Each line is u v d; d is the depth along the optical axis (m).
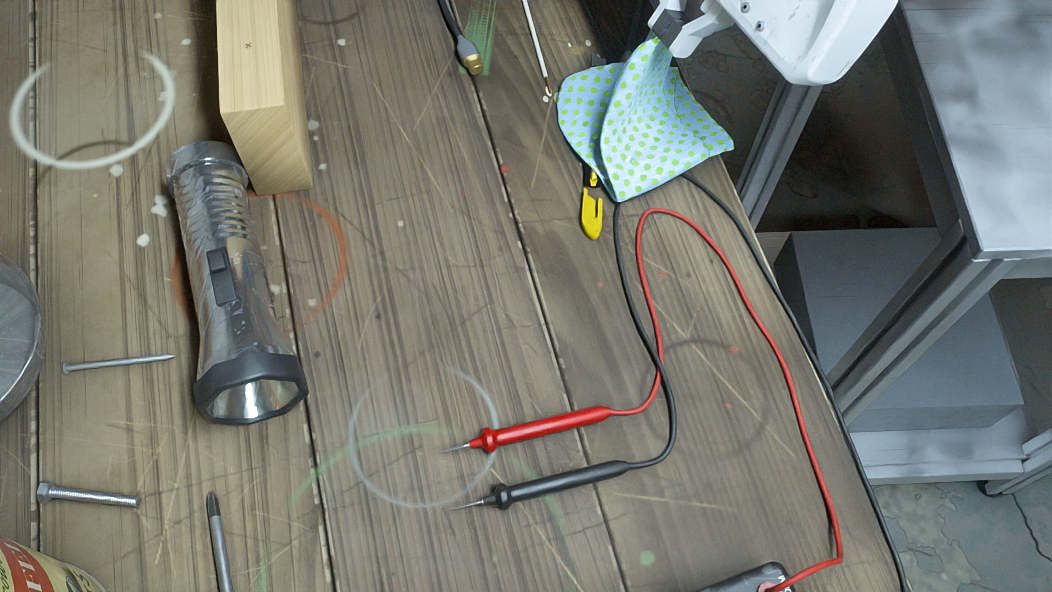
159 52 0.656
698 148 0.602
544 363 0.547
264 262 0.576
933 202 0.751
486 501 0.497
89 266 0.572
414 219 0.594
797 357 0.553
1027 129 0.730
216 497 0.502
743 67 1.815
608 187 0.601
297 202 0.598
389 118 0.633
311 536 0.495
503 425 0.528
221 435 0.521
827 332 1.259
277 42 0.547
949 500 1.405
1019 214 0.691
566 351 0.551
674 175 0.601
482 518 0.502
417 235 0.588
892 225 1.644
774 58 0.491
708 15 0.528
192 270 0.526
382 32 0.670
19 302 0.545
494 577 0.487
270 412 0.524
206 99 0.637
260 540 0.494
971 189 0.701
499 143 0.625
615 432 0.527
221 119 0.629
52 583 0.412
